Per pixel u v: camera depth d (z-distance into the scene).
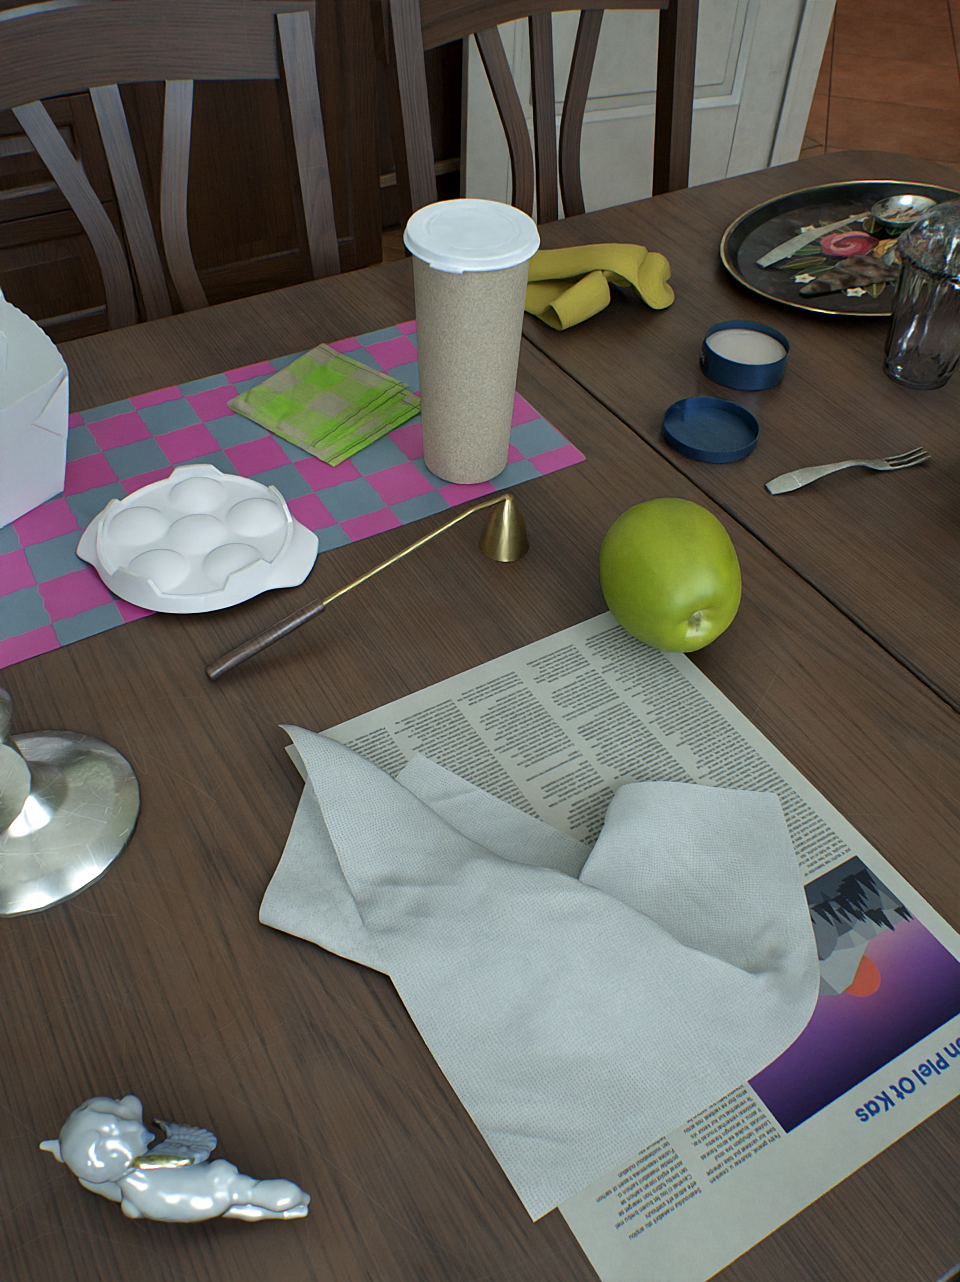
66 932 0.568
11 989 0.546
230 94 2.007
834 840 0.623
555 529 0.807
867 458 0.881
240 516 0.770
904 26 4.010
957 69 3.715
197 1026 0.536
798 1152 0.503
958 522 0.828
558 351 0.978
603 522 0.814
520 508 0.770
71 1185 0.484
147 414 0.889
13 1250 0.465
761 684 0.706
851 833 0.627
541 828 0.621
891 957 0.574
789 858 0.613
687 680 0.706
